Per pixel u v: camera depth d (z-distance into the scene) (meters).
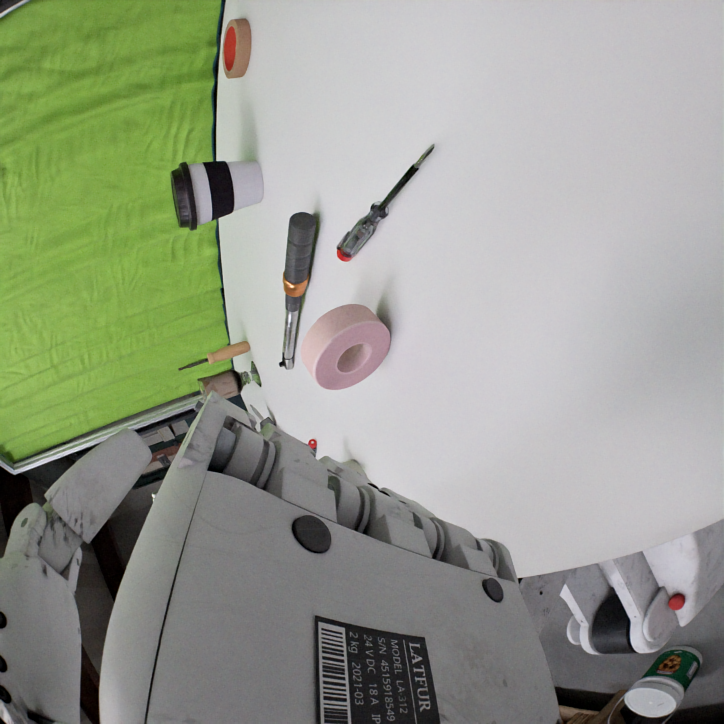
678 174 0.087
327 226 0.340
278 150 0.382
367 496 0.068
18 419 0.863
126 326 0.919
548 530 0.206
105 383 1.016
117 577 3.195
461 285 0.216
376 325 0.283
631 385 0.136
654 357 0.122
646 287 0.117
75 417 1.062
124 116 0.497
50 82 0.327
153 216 0.698
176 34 0.408
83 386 0.964
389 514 0.066
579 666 1.136
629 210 0.112
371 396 0.375
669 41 0.057
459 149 0.177
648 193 0.102
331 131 0.277
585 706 1.081
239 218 0.621
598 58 0.089
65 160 0.469
